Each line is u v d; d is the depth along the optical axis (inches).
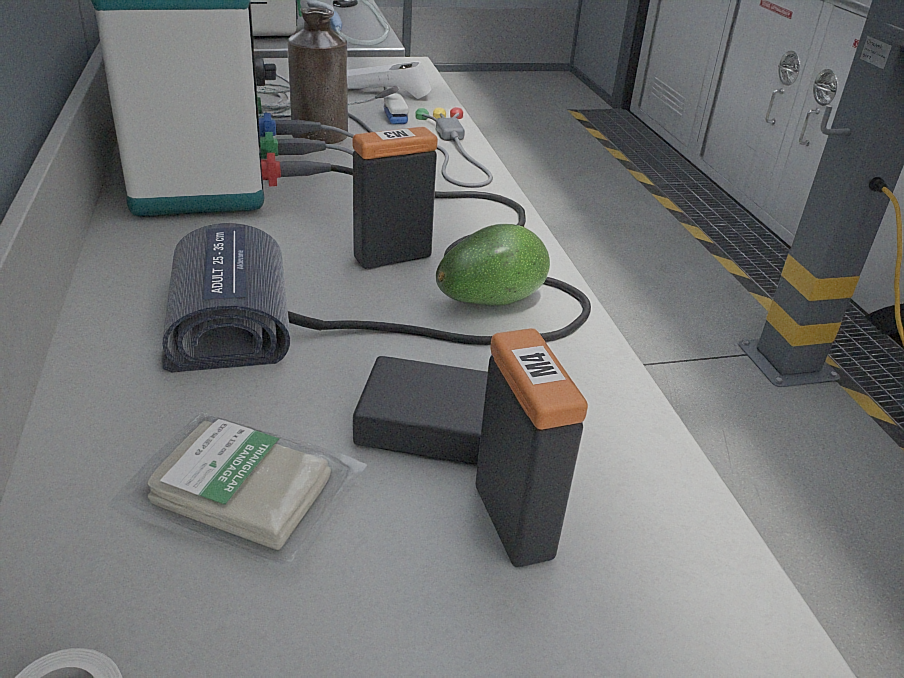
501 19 160.62
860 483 68.87
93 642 15.33
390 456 20.26
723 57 117.92
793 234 105.88
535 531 16.86
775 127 107.62
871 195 70.09
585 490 19.66
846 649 54.68
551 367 15.92
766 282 98.92
